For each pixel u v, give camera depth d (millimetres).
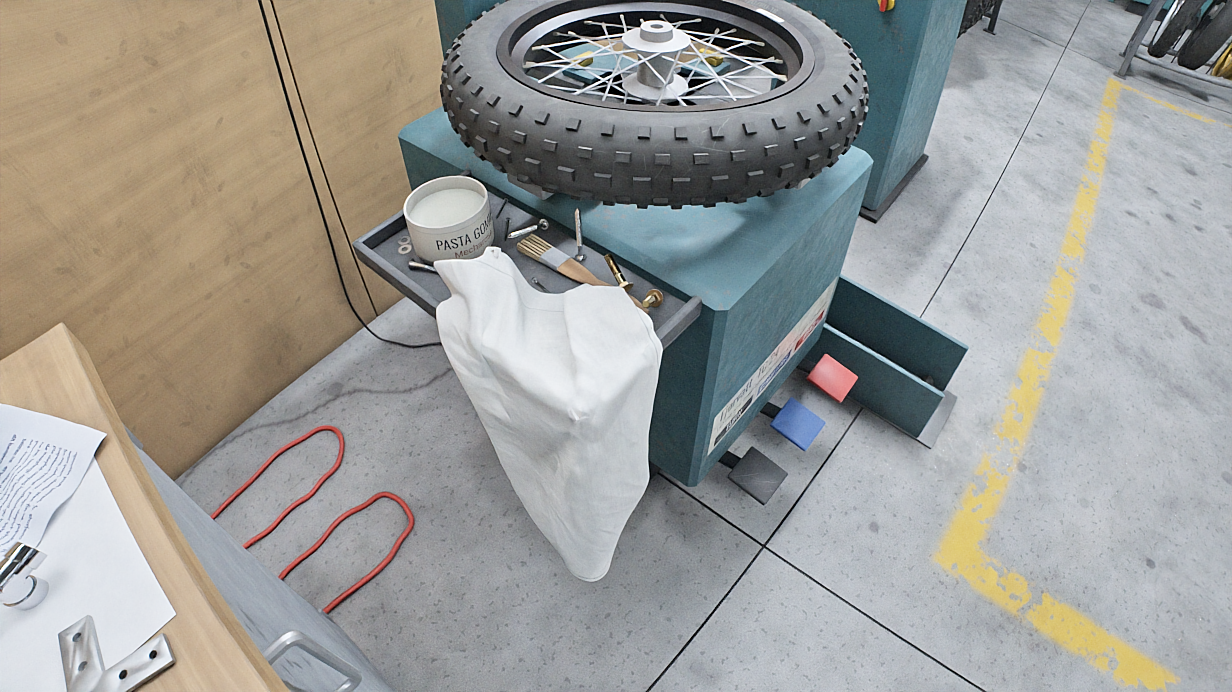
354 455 1403
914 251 1863
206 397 1320
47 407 393
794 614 1183
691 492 1358
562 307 823
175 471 1324
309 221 1342
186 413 1288
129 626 295
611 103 776
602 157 730
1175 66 2856
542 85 809
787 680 1098
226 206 1146
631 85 966
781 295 1000
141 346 1117
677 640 1155
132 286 1043
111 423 393
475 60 846
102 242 951
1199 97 2946
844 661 1116
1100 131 2525
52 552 320
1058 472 1364
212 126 1031
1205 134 2627
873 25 1541
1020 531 1271
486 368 784
